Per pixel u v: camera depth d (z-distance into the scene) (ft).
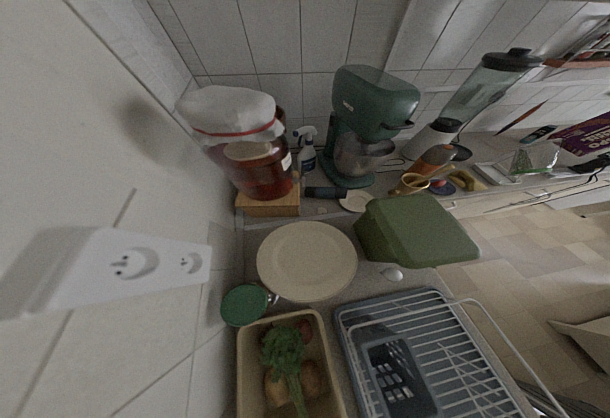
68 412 0.328
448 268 4.061
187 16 1.059
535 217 5.093
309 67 1.455
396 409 0.628
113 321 0.436
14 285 0.287
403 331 1.032
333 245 1.161
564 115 2.800
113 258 0.380
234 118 0.581
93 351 0.385
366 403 0.842
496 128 2.795
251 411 0.760
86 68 0.551
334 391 0.771
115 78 0.652
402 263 0.806
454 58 1.594
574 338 3.100
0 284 0.287
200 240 0.899
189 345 0.653
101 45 0.628
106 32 0.641
